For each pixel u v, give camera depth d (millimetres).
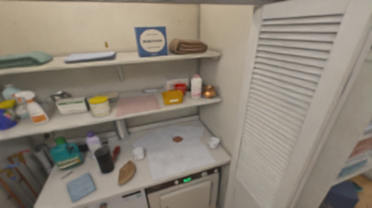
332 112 510
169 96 1310
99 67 1327
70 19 1136
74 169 1243
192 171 1204
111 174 1191
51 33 1135
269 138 738
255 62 720
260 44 687
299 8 504
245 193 990
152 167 1238
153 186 1185
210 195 1499
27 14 1055
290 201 718
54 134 1435
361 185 1156
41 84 1247
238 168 1016
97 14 1173
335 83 459
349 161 815
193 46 1163
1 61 839
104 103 1059
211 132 1625
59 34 1152
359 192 1108
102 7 1165
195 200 1390
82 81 1331
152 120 1710
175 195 1269
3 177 1076
